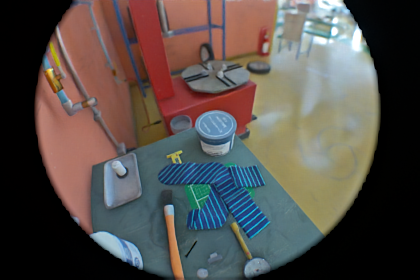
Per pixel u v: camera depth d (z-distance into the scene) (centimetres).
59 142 36.0
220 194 40.6
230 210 37.1
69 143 41.1
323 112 182.6
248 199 38.9
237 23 290.1
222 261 29.1
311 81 245.5
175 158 50.7
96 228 34.1
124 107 154.3
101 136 69.2
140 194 40.1
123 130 117.3
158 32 83.9
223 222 34.7
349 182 109.7
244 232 33.8
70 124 45.2
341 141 144.8
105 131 76.9
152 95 237.6
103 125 72.6
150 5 74.3
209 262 28.5
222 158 51.0
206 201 39.7
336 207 96.4
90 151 53.1
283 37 333.6
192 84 112.6
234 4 265.5
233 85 108.2
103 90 97.5
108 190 41.8
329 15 1222.9
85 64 75.9
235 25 290.6
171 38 251.6
